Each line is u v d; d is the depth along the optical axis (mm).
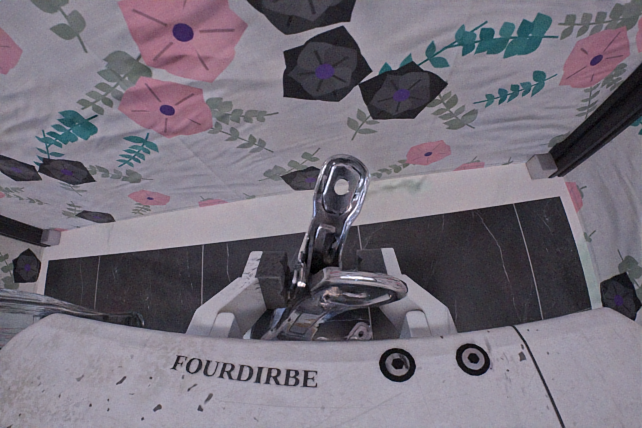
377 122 229
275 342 61
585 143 227
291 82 179
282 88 183
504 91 190
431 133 249
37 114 156
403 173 329
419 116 223
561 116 218
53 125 172
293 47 151
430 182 332
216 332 71
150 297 337
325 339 287
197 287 331
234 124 215
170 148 234
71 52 120
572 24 121
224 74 164
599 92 178
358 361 54
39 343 55
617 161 205
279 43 147
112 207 341
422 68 171
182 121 202
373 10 129
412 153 284
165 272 346
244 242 342
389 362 52
